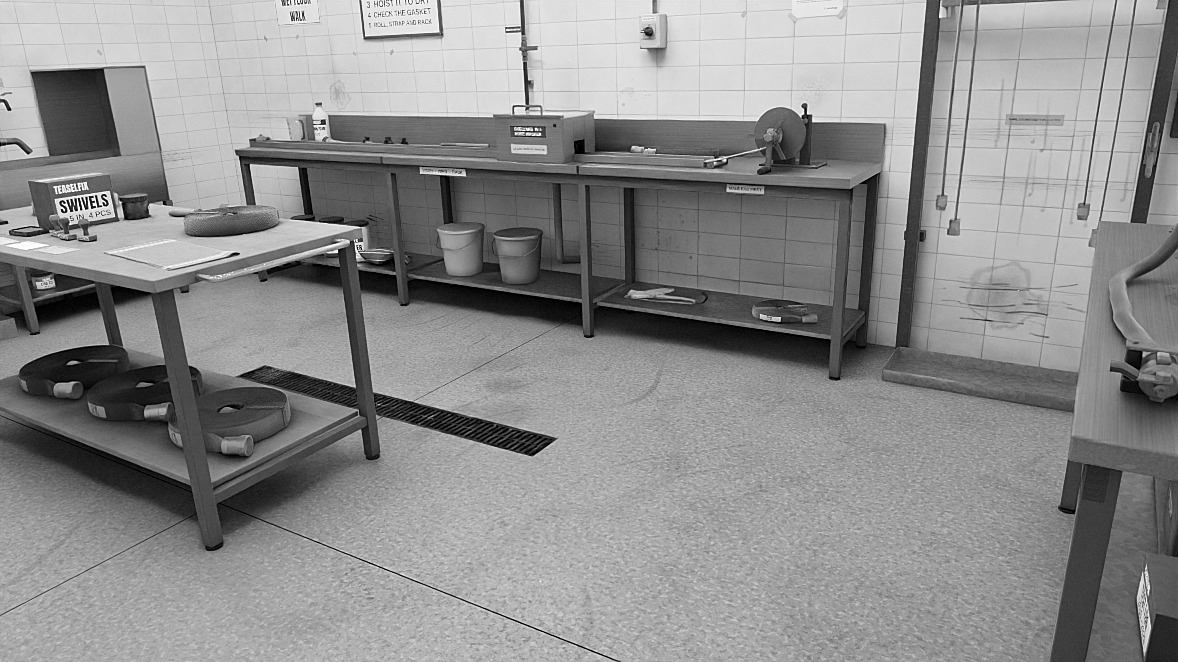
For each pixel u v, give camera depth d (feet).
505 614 6.636
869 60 11.172
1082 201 10.341
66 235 8.339
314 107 17.004
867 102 11.342
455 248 14.298
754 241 12.796
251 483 7.904
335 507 8.306
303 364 12.243
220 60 18.119
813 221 12.217
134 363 10.793
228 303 15.481
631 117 13.288
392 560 7.399
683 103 12.753
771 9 11.655
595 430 9.799
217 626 6.604
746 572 7.061
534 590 6.920
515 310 14.468
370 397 9.079
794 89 11.809
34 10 14.952
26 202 13.631
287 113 17.482
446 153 13.738
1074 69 9.985
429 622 6.571
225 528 7.995
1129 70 9.703
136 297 16.097
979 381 10.783
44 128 15.217
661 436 9.590
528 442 9.560
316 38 16.418
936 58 10.559
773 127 11.071
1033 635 6.195
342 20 15.921
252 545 7.699
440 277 14.496
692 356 12.036
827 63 11.474
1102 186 10.182
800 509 7.988
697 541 7.529
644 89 13.028
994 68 10.425
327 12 16.066
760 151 11.260
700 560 7.249
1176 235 5.356
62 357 10.438
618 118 13.417
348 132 16.608
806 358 11.811
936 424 9.651
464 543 7.621
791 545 7.419
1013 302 11.100
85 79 15.707
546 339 12.956
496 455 9.271
